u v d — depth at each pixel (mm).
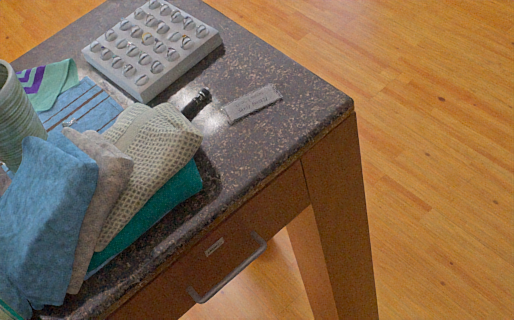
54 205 767
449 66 2165
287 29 2483
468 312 1599
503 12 2279
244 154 889
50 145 827
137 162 845
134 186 815
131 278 796
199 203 850
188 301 906
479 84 2083
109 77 1058
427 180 1883
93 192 778
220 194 852
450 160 1912
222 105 963
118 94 1033
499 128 1949
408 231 1786
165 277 836
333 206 1051
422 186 1873
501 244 1699
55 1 2993
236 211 868
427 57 2216
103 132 977
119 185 797
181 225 832
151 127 867
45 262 769
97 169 777
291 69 982
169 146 833
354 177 1046
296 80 963
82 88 1058
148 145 855
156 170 821
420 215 1811
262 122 922
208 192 859
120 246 811
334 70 2275
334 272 1200
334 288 1242
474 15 2302
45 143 833
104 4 1216
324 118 900
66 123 990
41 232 764
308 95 937
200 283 902
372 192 1898
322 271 1207
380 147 2002
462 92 2076
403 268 1716
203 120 951
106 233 804
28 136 871
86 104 1029
